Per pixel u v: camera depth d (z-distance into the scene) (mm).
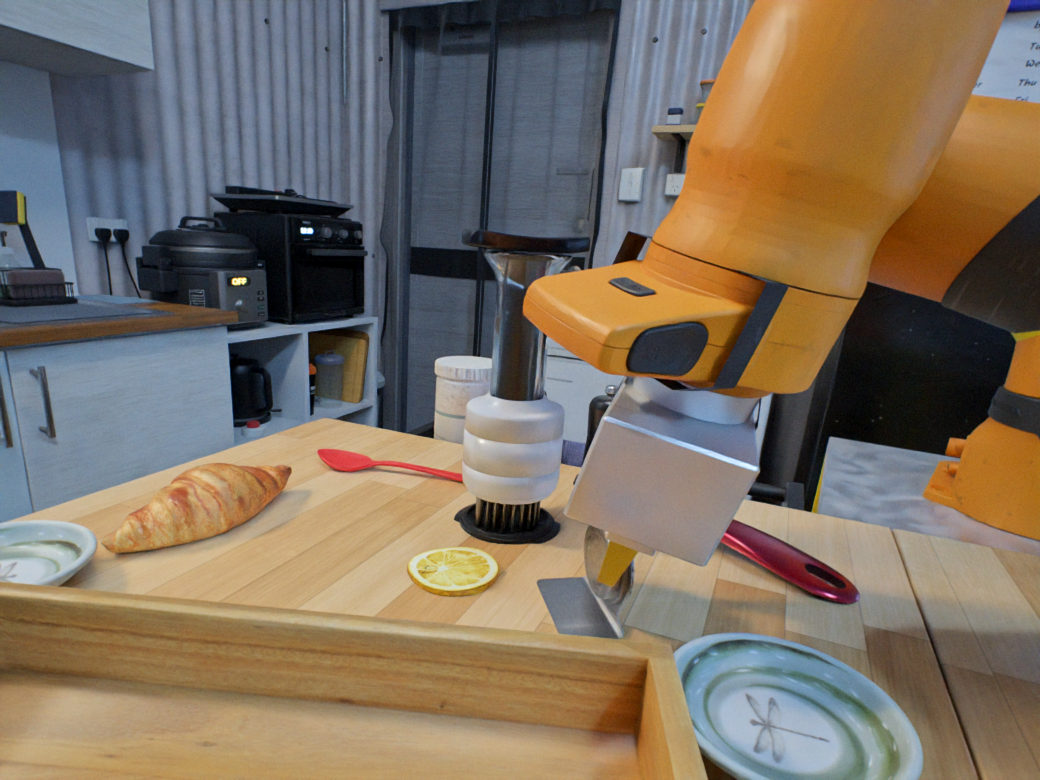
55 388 1237
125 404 1378
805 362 244
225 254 1747
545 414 403
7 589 254
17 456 1196
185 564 370
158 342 1423
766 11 213
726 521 245
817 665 284
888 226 232
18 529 364
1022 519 576
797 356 240
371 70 2465
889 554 437
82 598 251
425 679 246
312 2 2288
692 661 283
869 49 193
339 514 449
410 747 234
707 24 1957
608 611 344
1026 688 303
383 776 221
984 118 250
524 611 343
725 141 223
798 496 575
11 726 233
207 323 1505
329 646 245
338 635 243
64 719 237
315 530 423
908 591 388
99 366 1309
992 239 246
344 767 223
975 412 1364
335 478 515
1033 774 251
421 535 424
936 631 347
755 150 215
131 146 1786
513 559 399
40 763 217
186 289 1732
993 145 244
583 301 230
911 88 196
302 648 247
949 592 389
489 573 372
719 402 263
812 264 222
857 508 619
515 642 239
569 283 249
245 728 238
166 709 245
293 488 490
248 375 2000
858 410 1456
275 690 254
